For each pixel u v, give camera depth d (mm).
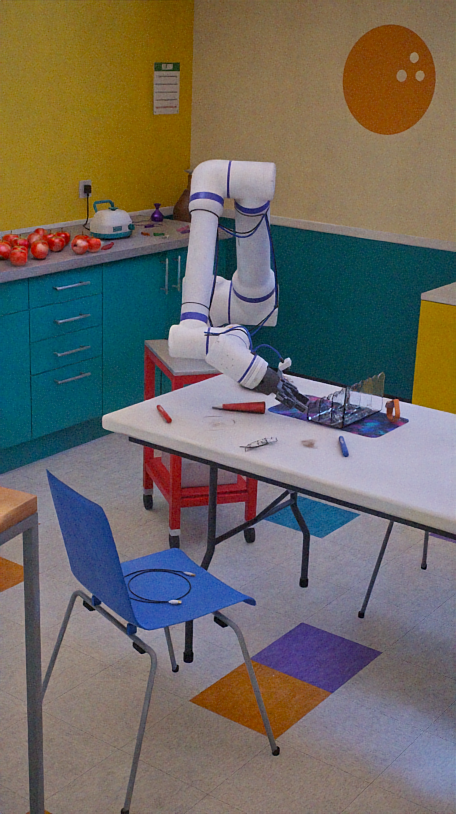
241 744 3124
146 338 5403
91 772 2983
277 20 5765
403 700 3362
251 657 3562
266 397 3655
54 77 5349
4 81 5111
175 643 3626
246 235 3827
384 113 5536
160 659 3531
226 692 3368
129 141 5866
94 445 5317
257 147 6019
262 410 3479
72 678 3409
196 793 2916
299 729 3202
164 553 3201
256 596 3949
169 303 5488
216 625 3746
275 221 6056
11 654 3527
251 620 3786
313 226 5923
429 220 5531
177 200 6287
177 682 3410
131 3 5658
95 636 3649
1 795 2880
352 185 5736
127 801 2811
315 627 3757
